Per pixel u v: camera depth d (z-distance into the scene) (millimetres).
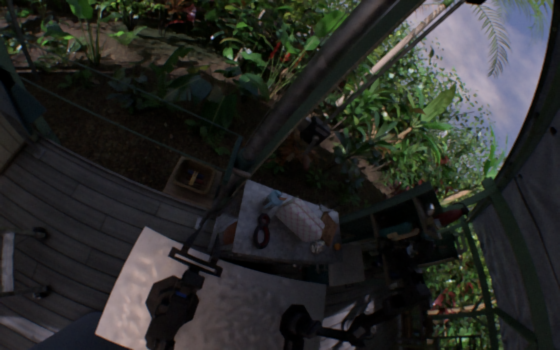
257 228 680
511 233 576
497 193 811
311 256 794
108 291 600
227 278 589
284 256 707
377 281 1190
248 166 450
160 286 420
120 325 263
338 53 197
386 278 1125
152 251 473
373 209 935
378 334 1654
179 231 1153
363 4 138
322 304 757
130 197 1017
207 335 411
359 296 1886
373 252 1884
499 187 796
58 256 455
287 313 624
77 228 636
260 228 687
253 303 583
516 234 527
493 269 1085
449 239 1542
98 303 510
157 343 175
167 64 1323
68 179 697
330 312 1504
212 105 1740
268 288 660
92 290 527
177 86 1379
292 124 541
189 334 380
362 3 138
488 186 920
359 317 384
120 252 789
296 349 496
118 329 250
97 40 1052
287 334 558
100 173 912
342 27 171
